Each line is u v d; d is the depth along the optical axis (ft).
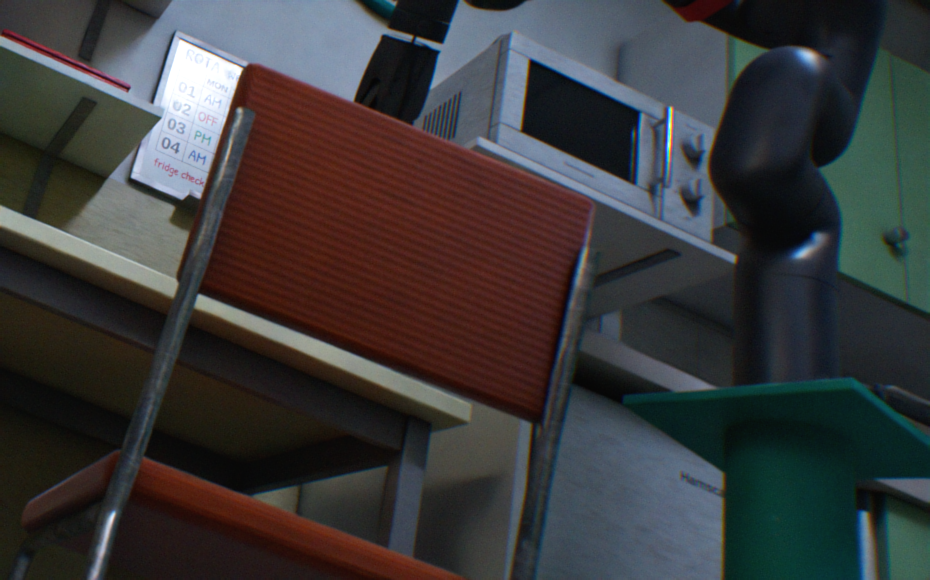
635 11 8.633
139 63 7.004
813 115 3.692
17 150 6.497
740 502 3.400
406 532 4.321
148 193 6.662
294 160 3.401
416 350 3.314
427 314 3.351
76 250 4.186
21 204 6.371
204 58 7.126
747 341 3.657
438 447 5.080
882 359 7.399
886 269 6.800
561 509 4.474
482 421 4.836
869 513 4.962
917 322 6.885
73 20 6.975
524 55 6.340
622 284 6.709
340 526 5.638
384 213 3.411
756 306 3.683
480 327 3.372
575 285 3.419
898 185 7.135
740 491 3.416
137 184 6.658
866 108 7.333
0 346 5.475
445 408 4.419
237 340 4.400
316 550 3.121
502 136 6.048
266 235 3.321
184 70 7.041
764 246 3.819
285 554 3.114
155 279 4.241
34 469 5.808
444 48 7.860
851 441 3.401
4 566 5.574
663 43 7.897
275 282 3.287
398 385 4.393
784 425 3.408
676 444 4.775
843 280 6.737
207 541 3.226
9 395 5.761
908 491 4.913
